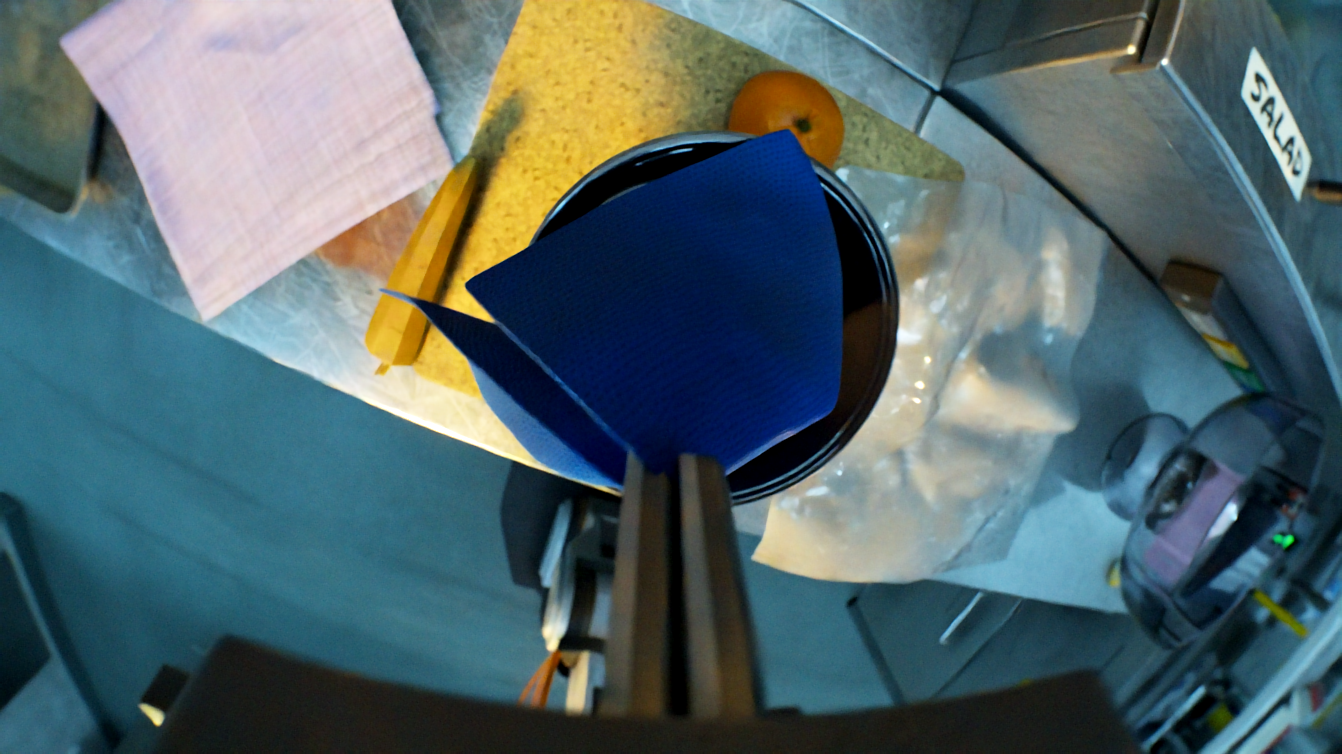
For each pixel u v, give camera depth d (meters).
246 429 1.137
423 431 1.197
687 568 0.068
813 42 0.242
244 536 1.252
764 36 0.239
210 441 1.134
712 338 0.126
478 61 0.228
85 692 1.453
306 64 0.209
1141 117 0.161
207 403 1.097
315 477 1.208
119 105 0.185
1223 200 0.156
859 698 1.803
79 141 0.192
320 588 1.343
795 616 1.557
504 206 0.253
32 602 1.153
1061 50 0.165
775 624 1.560
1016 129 0.252
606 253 0.145
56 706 1.227
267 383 1.103
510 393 0.121
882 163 0.265
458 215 0.234
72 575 1.247
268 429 1.145
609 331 0.119
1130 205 0.243
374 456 1.205
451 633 1.445
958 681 1.032
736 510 0.337
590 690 0.521
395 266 0.237
